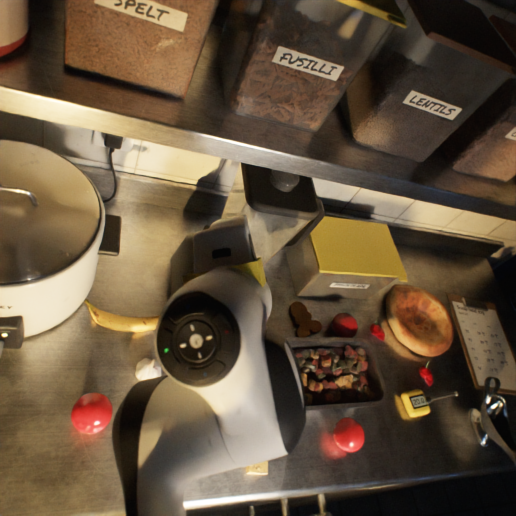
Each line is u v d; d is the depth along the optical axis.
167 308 0.339
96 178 1.008
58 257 0.694
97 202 0.784
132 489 0.357
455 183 0.775
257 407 0.349
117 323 0.876
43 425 0.752
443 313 1.251
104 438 0.778
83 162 0.988
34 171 0.756
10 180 0.726
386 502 1.874
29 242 0.682
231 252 0.468
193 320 0.328
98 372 0.836
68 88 0.523
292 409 0.365
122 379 0.847
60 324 0.857
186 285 0.359
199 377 0.322
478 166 0.794
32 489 0.698
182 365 0.325
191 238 0.929
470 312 1.378
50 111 0.518
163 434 0.367
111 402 0.816
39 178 0.751
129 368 0.863
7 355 0.789
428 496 1.969
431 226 1.397
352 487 0.917
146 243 1.041
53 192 0.747
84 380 0.818
